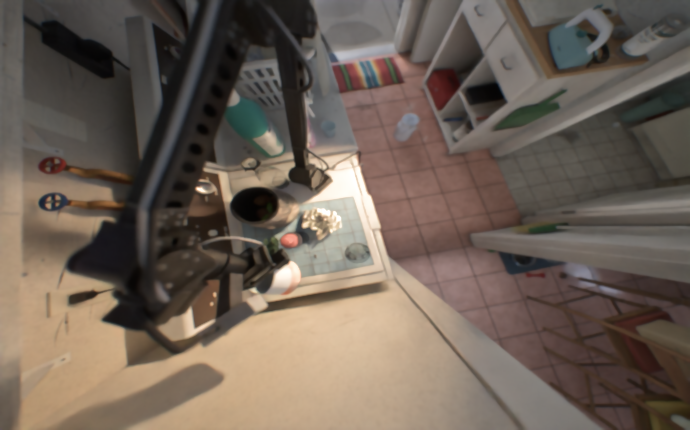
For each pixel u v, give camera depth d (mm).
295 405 275
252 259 312
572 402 1345
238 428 256
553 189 1610
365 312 526
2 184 218
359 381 298
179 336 448
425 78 1639
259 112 514
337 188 677
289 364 366
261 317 613
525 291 1472
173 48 641
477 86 1273
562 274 1484
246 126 508
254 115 500
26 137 382
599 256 744
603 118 1721
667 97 1523
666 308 1447
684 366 888
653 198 1106
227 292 244
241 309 213
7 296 201
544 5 803
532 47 812
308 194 674
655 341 950
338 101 743
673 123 1460
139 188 160
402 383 282
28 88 430
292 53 259
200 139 175
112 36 664
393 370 308
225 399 308
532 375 247
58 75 488
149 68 575
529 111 1000
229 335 527
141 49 587
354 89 1771
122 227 150
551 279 1486
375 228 650
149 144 159
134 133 641
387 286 700
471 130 1400
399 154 1670
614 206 1091
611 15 810
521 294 1470
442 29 1563
